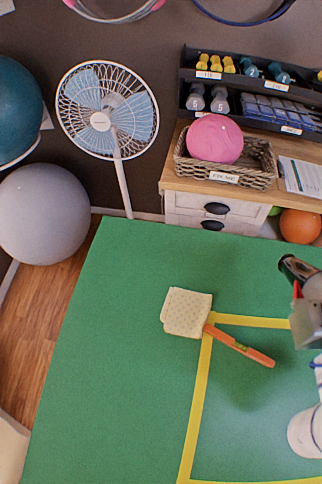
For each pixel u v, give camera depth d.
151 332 0.583
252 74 0.578
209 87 0.807
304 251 0.721
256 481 0.337
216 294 0.644
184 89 0.835
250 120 0.693
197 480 0.352
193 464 0.378
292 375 0.494
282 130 0.692
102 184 1.448
